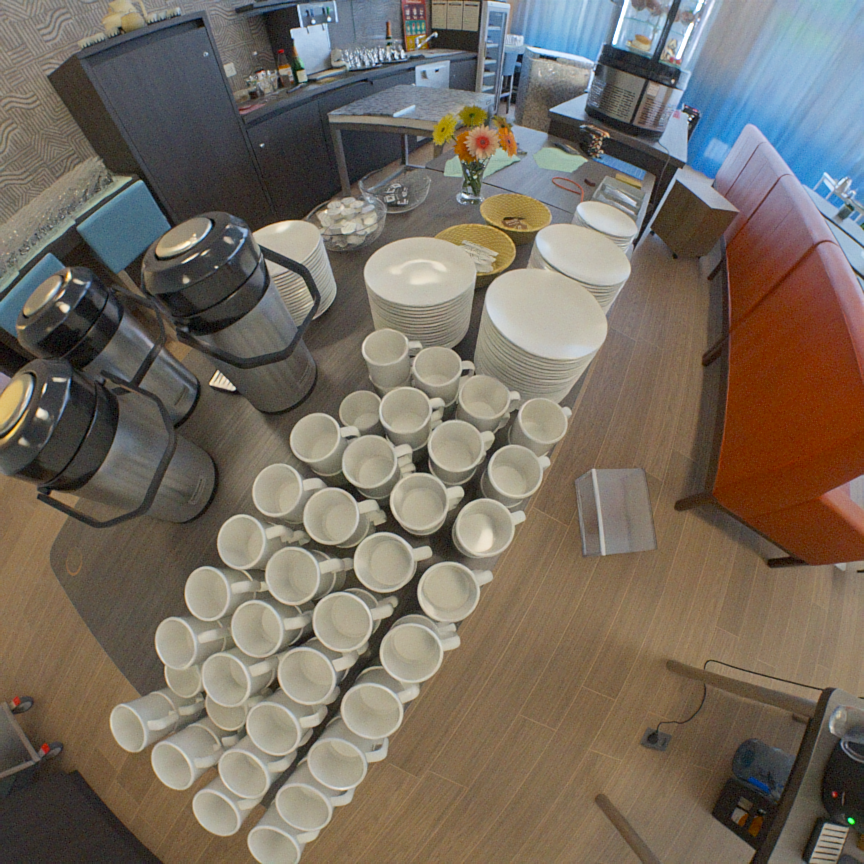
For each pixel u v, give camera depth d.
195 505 0.524
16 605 0.986
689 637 1.101
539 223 0.875
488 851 0.763
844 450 0.552
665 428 1.486
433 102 1.424
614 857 0.712
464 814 0.839
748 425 1.010
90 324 0.349
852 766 0.268
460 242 0.815
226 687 0.346
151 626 0.466
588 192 1.051
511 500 0.445
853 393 0.546
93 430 0.294
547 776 0.901
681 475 1.391
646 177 1.190
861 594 1.088
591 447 1.438
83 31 0.517
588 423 1.484
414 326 0.591
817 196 1.774
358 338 0.720
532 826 0.808
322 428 0.509
